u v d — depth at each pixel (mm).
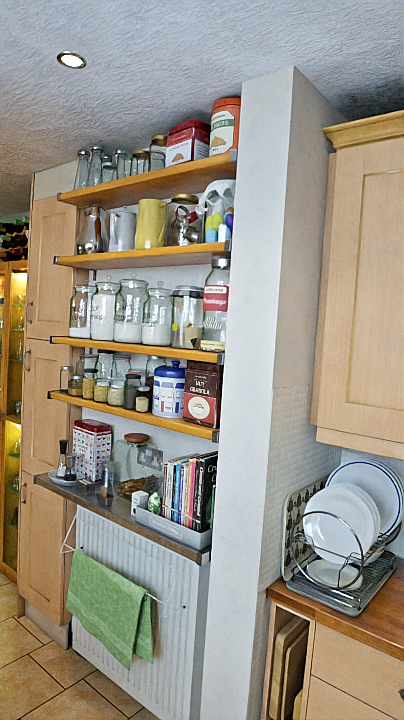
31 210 2359
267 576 1389
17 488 2951
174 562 1678
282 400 1360
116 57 1272
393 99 1397
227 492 1414
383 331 1350
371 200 1368
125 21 1110
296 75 1273
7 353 2806
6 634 2358
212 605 1454
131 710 1934
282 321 1326
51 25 1137
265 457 1326
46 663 2175
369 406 1371
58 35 1179
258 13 1052
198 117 1623
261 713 1427
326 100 1429
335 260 1436
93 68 1335
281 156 1285
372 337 1371
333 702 1272
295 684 1463
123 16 1091
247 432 1366
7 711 1871
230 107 1443
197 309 1765
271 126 1305
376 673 1194
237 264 1385
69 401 1930
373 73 1265
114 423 2083
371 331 1373
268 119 1311
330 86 1353
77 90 1472
